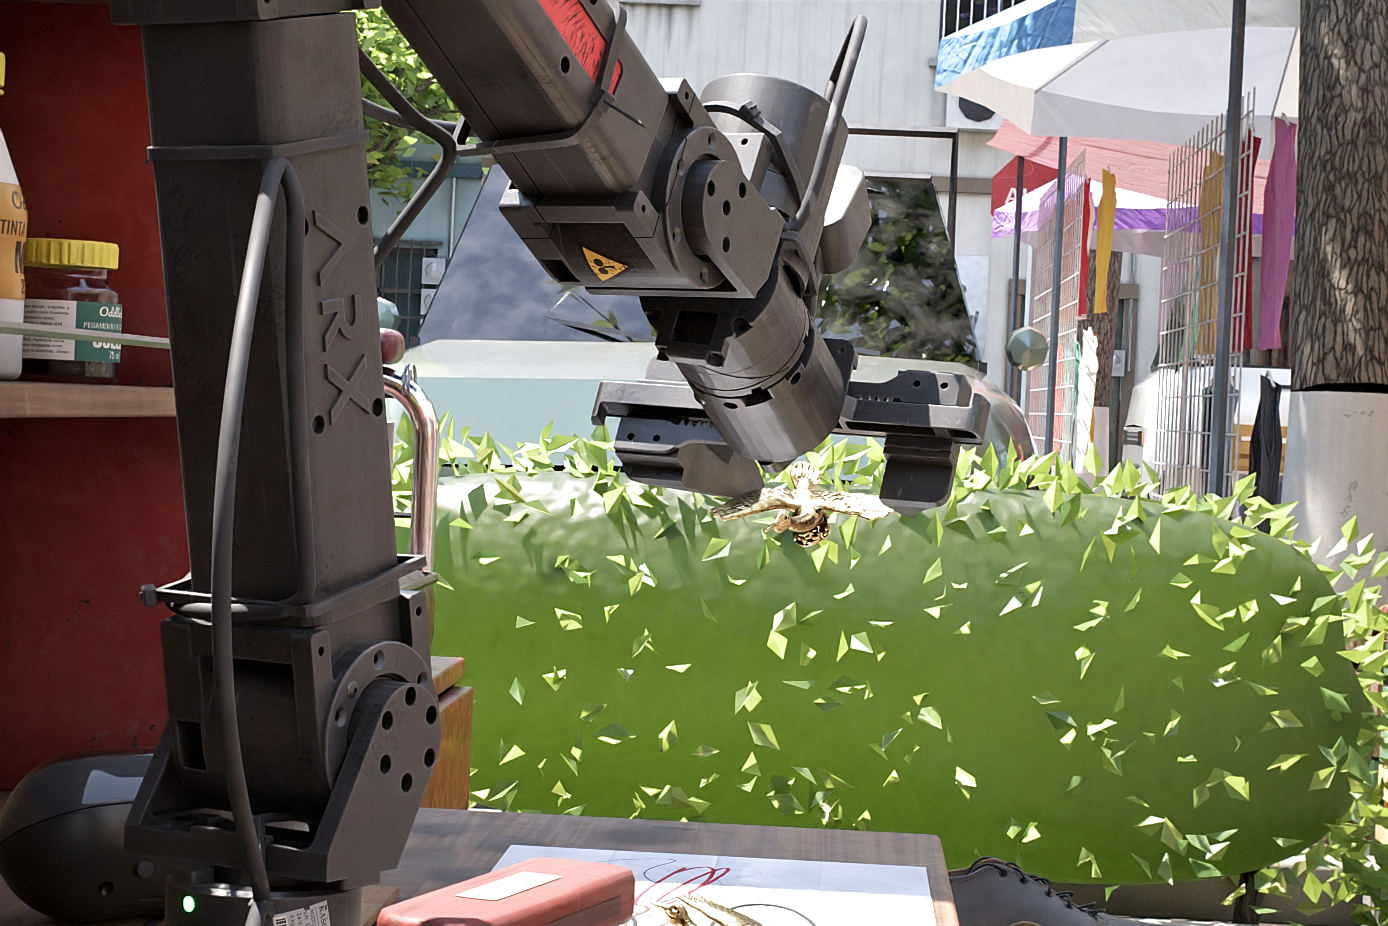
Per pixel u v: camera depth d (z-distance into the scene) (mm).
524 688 2771
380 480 879
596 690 2759
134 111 1527
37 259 1429
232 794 776
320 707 855
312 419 848
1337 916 3080
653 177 1018
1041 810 2769
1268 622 2764
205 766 896
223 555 732
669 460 1205
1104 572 2753
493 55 949
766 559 2729
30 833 1117
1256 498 2898
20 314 1284
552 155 993
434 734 888
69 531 1533
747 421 1140
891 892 1336
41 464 1533
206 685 877
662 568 2745
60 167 1529
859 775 2773
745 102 1095
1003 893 2139
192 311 854
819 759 2770
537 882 1044
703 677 2740
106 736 1534
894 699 2736
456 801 2309
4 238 1270
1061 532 2766
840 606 2730
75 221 1530
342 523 863
